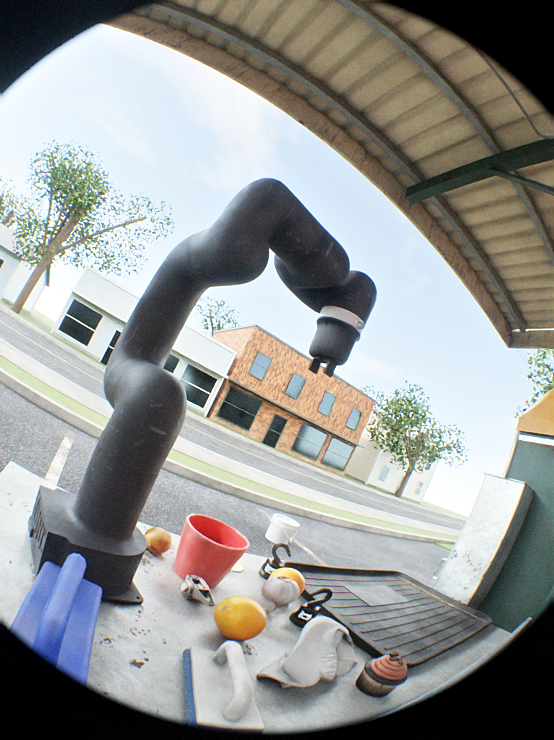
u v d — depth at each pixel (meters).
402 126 1.419
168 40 1.151
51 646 0.105
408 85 1.146
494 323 2.399
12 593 0.185
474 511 0.788
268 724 0.161
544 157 0.905
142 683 0.170
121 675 0.168
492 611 0.635
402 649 0.365
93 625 0.180
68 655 0.127
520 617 0.535
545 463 0.777
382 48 0.977
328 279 0.476
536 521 0.702
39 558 0.244
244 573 0.544
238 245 0.360
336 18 0.891
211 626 0.326
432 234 1.988
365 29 0.900
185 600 0.366
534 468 0.808
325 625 0.320
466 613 0.570
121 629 0.239
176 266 0.438
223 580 0.480
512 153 1.057
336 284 0.493
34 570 0.245
